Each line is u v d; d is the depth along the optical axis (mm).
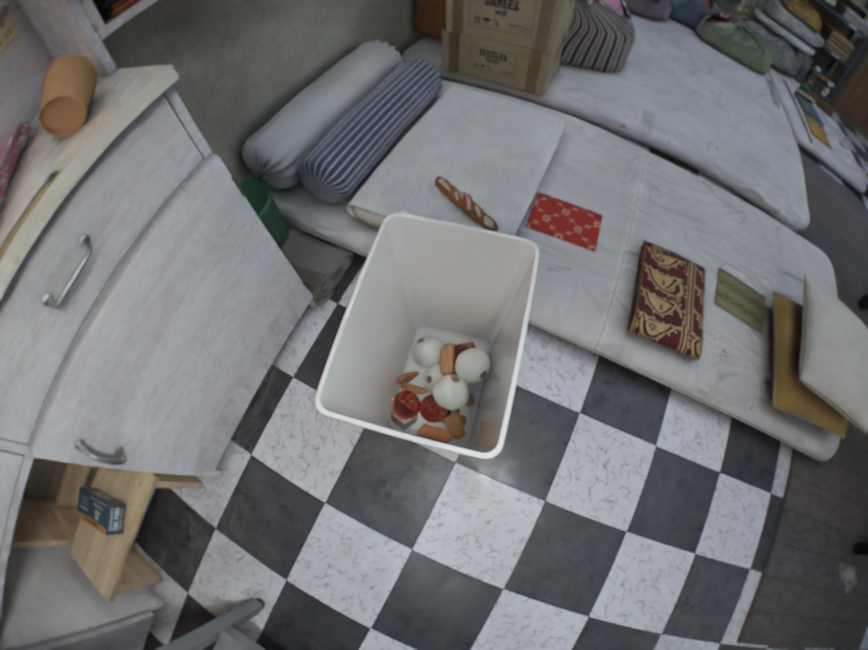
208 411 701
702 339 868
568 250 1010
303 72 1051
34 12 194
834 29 1372
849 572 653
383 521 824
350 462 877
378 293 647
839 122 1804
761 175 1209
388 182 1021
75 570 510
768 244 1060
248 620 697
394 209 982
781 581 695
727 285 977
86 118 285
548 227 1034
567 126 1228
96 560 530
